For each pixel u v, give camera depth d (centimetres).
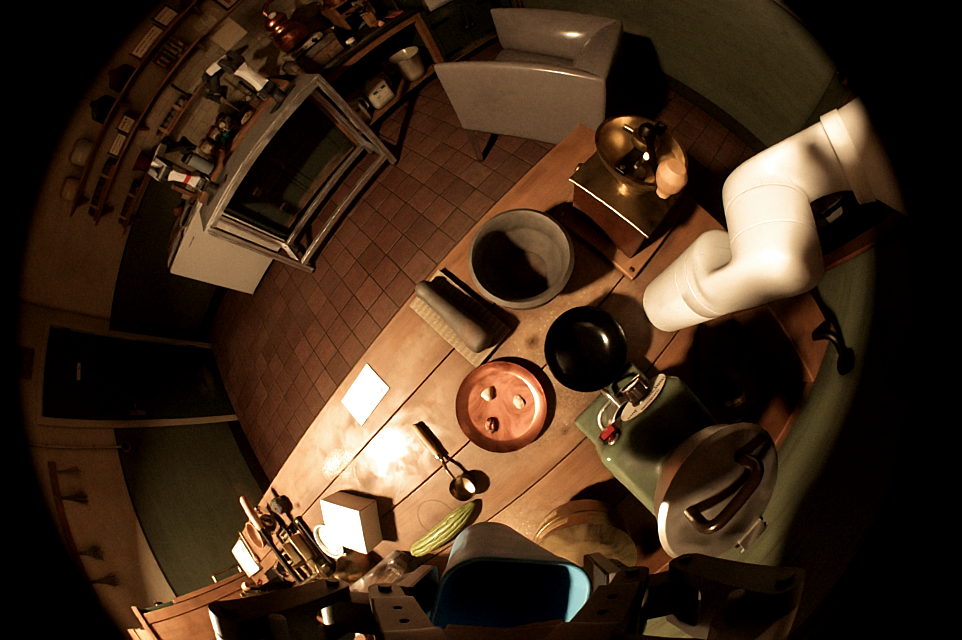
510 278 45.5
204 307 204.6
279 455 174.1
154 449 100.7
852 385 11.9
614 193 33.0
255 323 194.2
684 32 62.5
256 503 150.2
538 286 44.1
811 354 21.2
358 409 53.9
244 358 195.9
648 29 80.4
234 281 170.5
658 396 24.0
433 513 47.6
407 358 52.0
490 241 42.0
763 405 32.0
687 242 39.5
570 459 42.3
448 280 50.0
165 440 114.4
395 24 104.1
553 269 41.8
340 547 51.9
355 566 45.1
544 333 45.7
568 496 41.5
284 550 51.3
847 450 8.8
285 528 53.4
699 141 111.5
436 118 164.4
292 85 89.4
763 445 12.7
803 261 9.0
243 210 139.2
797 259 9.3
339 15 88.4
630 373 38.4
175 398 145.1
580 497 40.9
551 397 44.3
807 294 22.0
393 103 162.0
